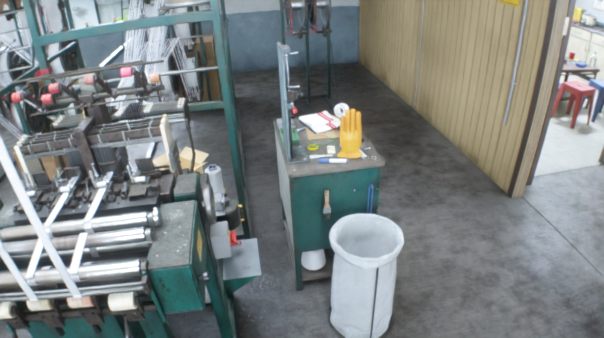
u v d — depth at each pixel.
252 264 1.778
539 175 3.074
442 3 3.394
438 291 2.087
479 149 3.187
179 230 1.088
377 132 3.886
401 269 2.254
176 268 0.968
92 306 0.972
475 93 3.124
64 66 3.404
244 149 3.671
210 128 4.132
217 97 4.632
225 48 2.644
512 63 2.584
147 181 1.239
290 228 2.033
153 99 5.071
